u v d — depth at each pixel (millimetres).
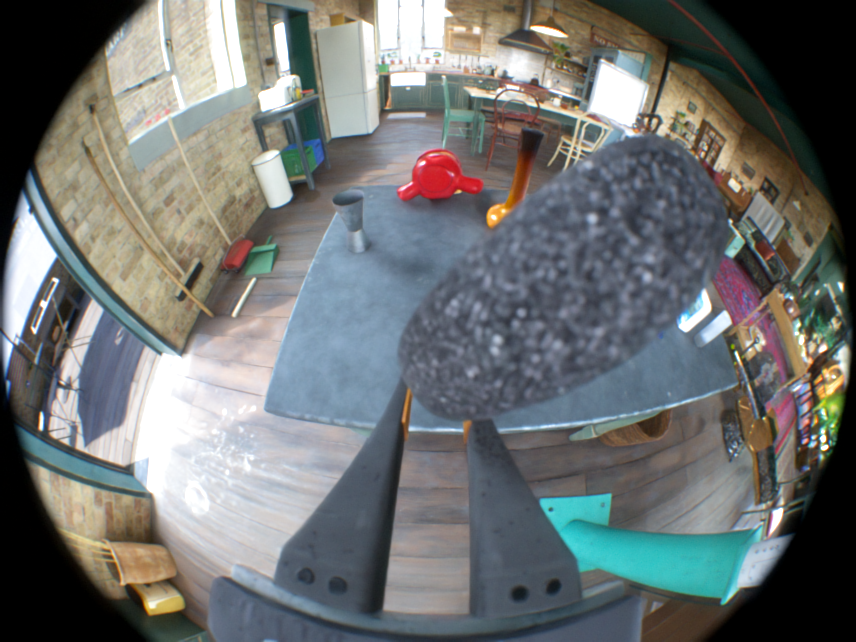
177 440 805
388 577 614
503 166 2324
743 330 999
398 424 81
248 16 544
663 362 280
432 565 651
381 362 286
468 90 1935
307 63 1768
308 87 2073
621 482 773
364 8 2063
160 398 908
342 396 263
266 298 1316
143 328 773
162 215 814
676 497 649
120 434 694
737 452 595
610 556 371
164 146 637
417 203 466
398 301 334
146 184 622
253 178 1609
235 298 1318
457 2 1986
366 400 261
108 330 1130
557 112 1846
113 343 1062
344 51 1798
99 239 404
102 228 407
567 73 2862
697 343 291
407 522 761
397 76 3180
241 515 683
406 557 670
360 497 56
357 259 377
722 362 269
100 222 384
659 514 627
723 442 728
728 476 577
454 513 774
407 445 925
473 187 405
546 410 254
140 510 435
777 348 1033
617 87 1954
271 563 578
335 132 2842
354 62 1960
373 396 264
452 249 391
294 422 950
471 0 1912
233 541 595
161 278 896
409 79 3240
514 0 1746
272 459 850
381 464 66
